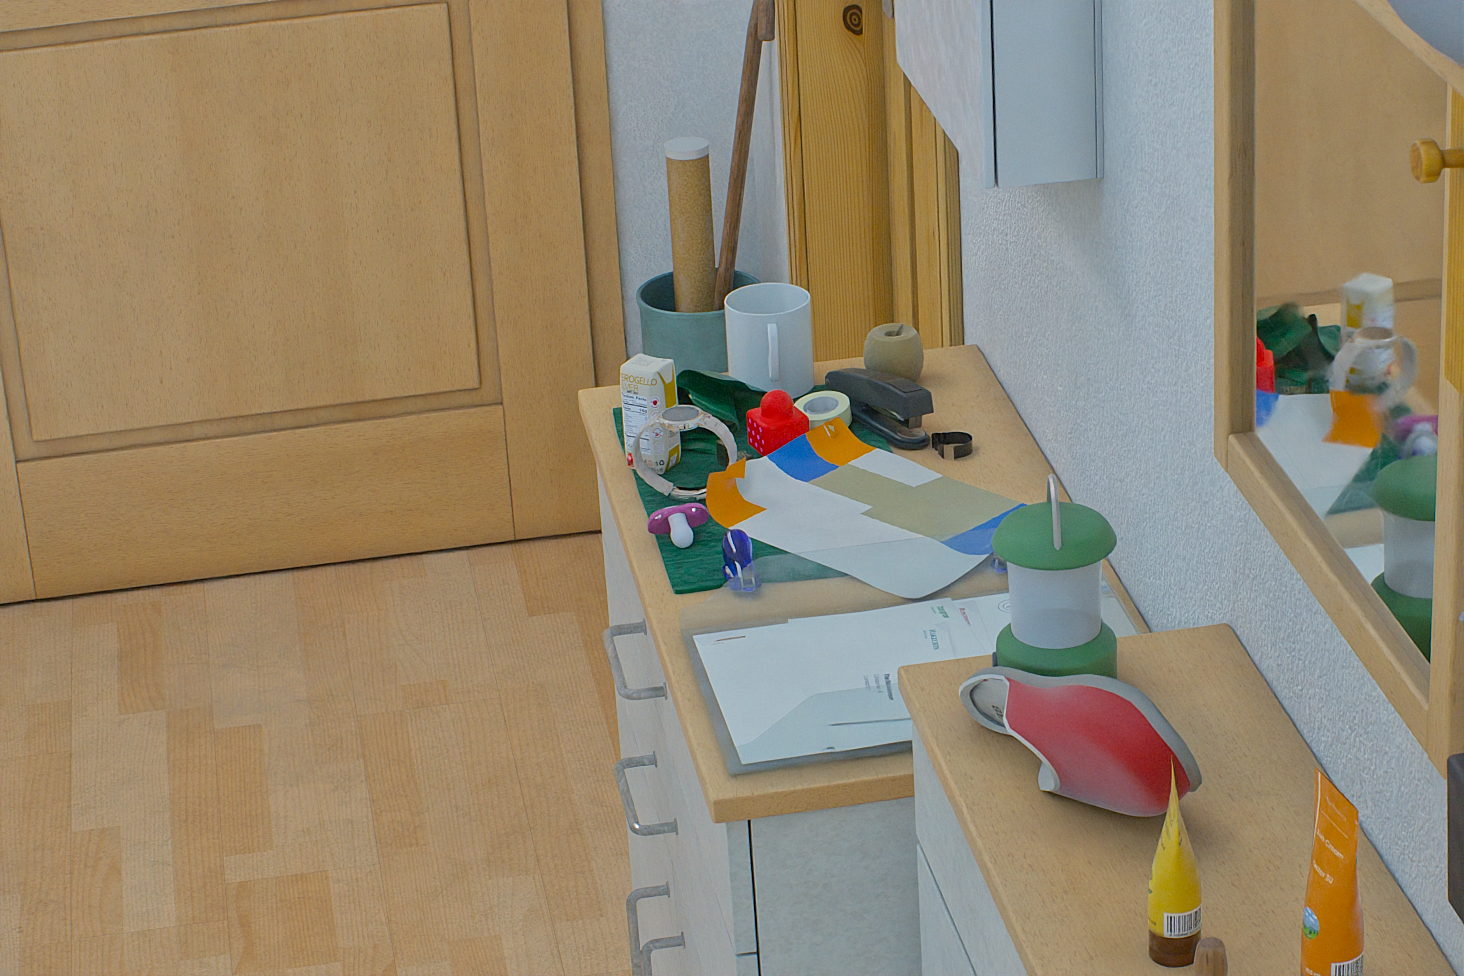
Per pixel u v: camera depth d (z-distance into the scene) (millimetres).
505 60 4770
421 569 5018
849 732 2795
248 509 4956
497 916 4159
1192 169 2665
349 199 4801
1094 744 2375
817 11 4432
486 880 4235
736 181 4730
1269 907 2335
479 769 4484
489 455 5010
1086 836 2426
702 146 4769
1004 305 3401
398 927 4139
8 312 4759
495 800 4411
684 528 3115
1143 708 2372
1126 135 2851
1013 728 2450
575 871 4251
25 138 4652
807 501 3199
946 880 2608
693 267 4828
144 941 4116
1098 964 2277
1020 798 2475
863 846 2785
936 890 2659
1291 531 2438
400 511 5014
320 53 4704
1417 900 2331
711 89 4890
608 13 4808
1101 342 3025
